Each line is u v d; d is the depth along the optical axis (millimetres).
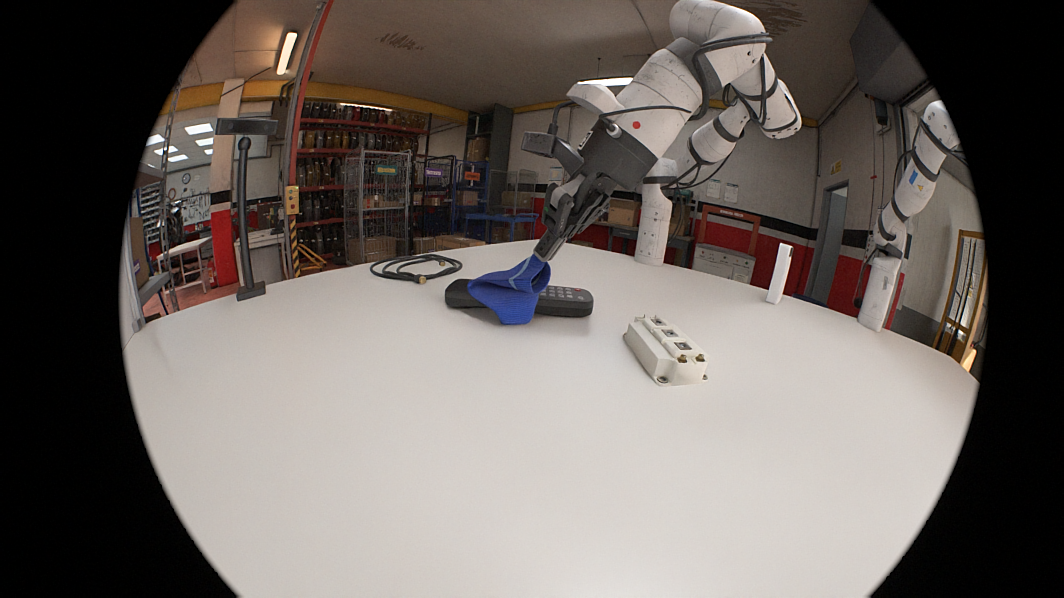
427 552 81
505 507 114
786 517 90
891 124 748
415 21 1869
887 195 1036
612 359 270
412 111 4486
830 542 60
